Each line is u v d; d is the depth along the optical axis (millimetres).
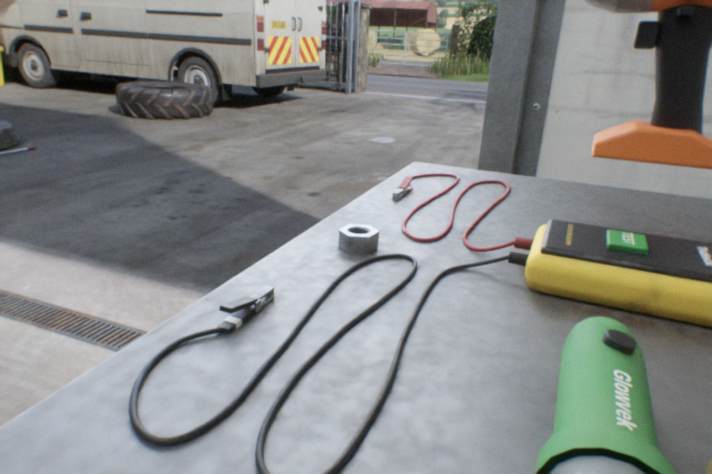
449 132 6429
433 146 5562
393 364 297
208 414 258
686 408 279
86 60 7947
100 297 2204
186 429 248
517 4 1242
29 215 3084
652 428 211
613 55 1268
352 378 289
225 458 233
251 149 5039
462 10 16748
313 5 7960
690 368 314
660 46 532
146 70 7586
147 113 6291
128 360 297
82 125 5784
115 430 246
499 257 423
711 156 523
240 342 318
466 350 320
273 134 5816
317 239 482
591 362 241
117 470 224
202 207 3355
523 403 276
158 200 3450
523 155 1407
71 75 10241
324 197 3673
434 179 704
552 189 680
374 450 240
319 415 261
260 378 286
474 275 423
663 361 319
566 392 232
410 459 236
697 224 569
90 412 257
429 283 398
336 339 324
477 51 16771
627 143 547
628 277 365
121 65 7728
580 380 232
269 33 7021
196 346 312
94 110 6788
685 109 534
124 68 7724
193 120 6440
